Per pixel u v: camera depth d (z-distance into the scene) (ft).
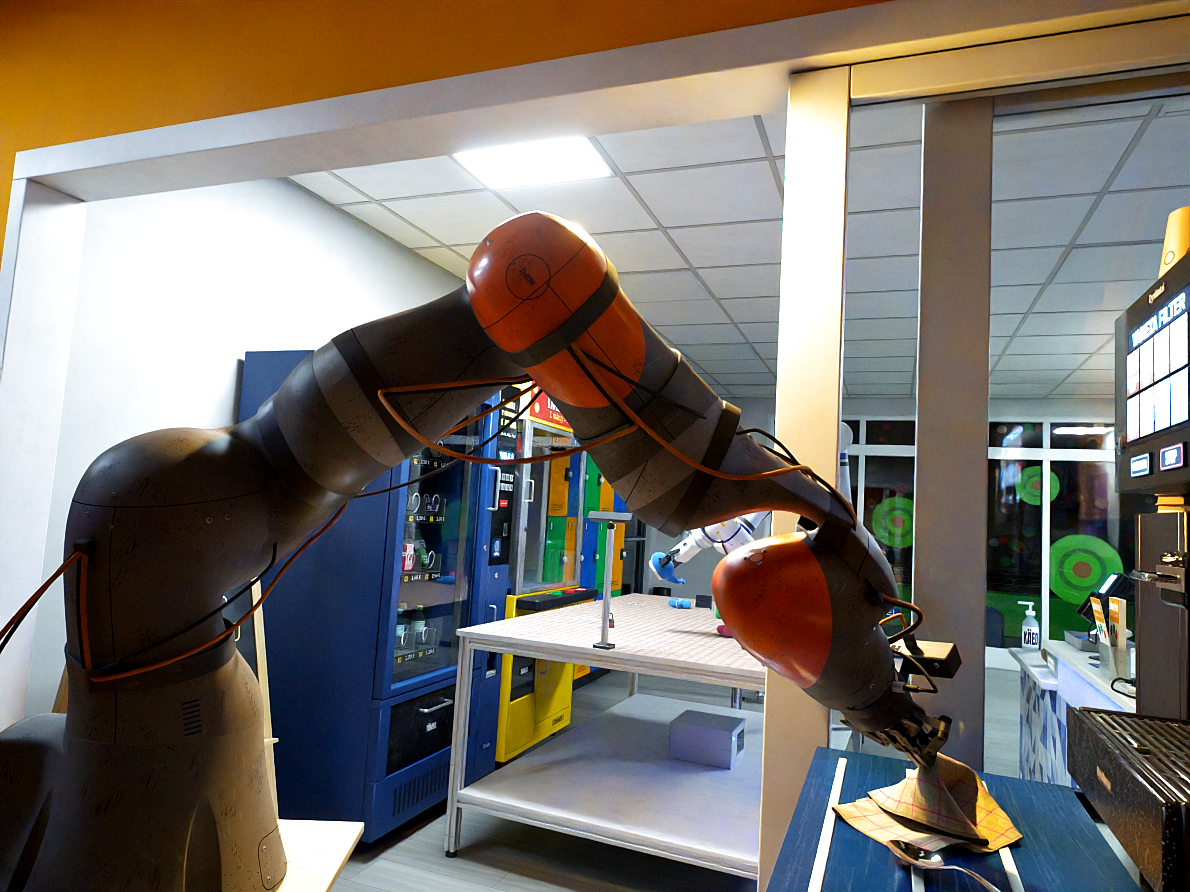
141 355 8.944
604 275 2.157
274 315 10.837
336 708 9.118
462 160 10.009
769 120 8.610
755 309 16.286
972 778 3.105
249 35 6.021
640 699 14.175
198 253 9.639
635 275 14.336
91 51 6.691
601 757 10.674
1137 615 3.370
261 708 2.543
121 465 2.250
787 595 2.268
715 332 18.490
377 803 8.872
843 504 2.372
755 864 7.681
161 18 6.410
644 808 8.907
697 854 7.915
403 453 2.405
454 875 8.615
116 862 2.134
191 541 2.245
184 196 9.431
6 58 7.119
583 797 9.137
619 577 20.101
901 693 2.609
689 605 12.784
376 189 11.175
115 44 6.586
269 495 2.515
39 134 6.827
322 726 9.162
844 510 2.358
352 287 12.369
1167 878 1.845
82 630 2.156
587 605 12.490
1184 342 2.210
